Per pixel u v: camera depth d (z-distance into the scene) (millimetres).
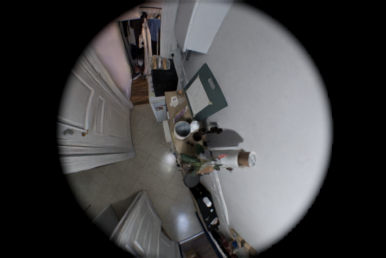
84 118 350
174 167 1514
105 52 464
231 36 233
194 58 607
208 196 899
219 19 204
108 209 683
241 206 432
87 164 307
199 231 1225
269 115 233
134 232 389
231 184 533
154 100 854
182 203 1352
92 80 394
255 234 264
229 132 474
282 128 195
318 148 85
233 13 146
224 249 553
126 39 909
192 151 650
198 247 1025
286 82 143
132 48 1023
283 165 196
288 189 163
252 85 263
